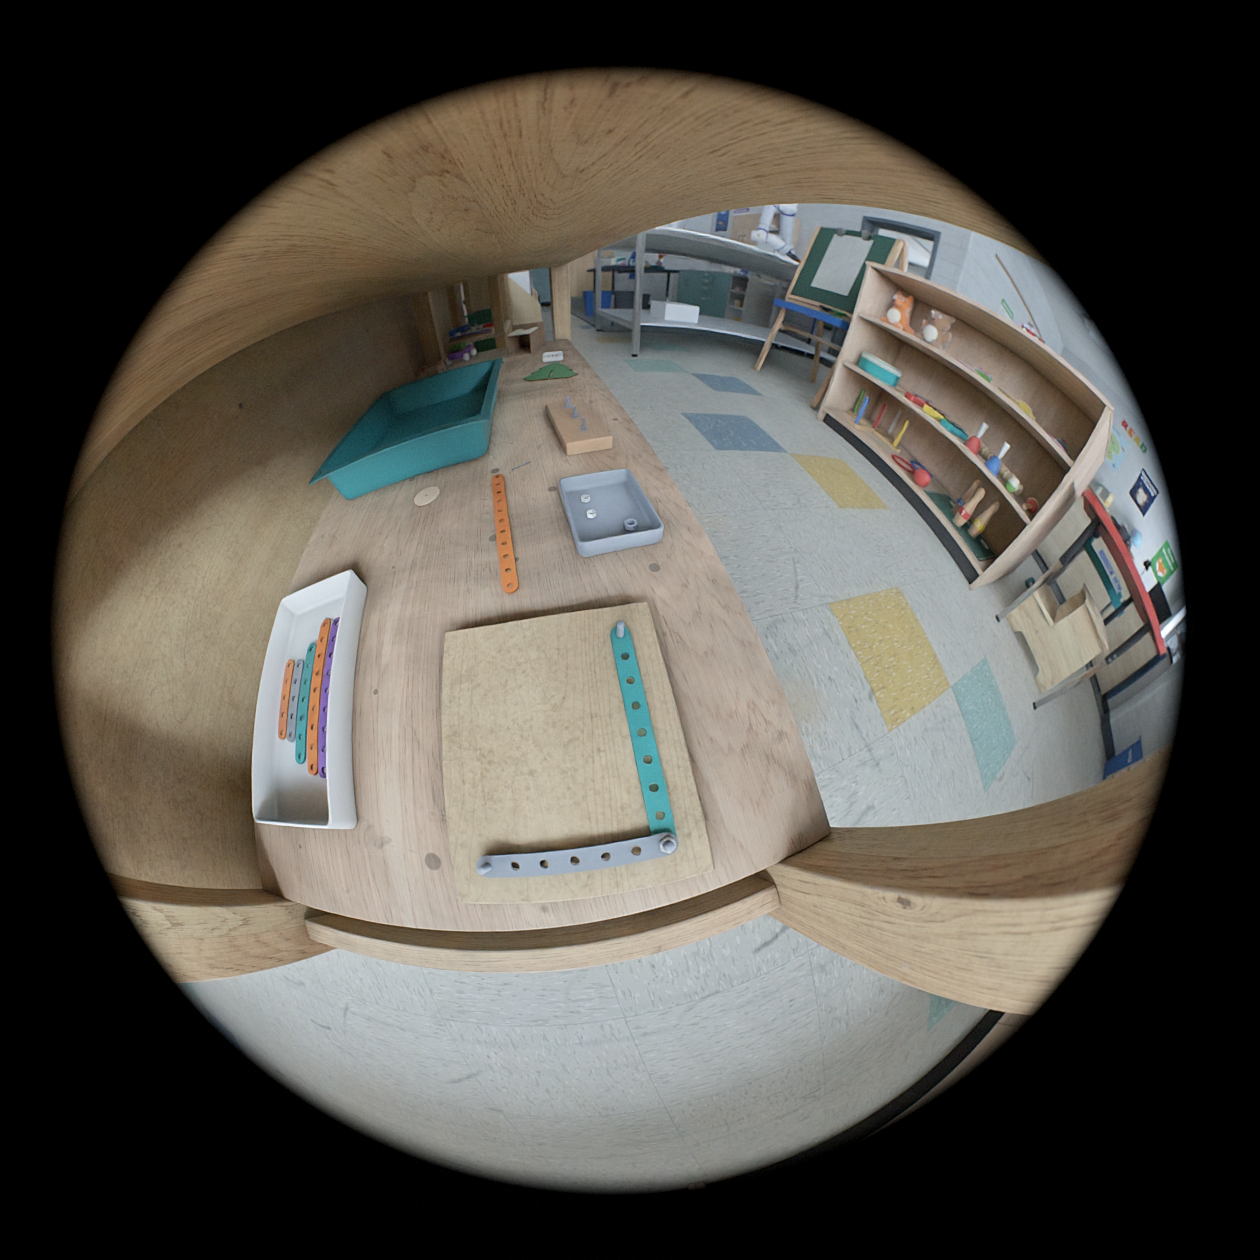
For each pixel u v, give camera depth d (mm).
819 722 479
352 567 313
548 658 247
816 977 244
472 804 189
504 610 285
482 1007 226
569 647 252
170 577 105
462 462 414
